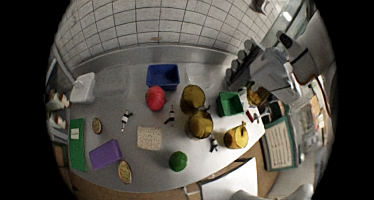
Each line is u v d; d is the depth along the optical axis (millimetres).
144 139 229
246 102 452
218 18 293
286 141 737
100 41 178
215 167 252
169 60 405
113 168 145
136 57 319
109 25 158
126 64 322
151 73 339
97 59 207
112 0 90
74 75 149
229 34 376
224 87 445
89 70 208
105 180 104
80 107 152
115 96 256
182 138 274
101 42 185
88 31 99
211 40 397
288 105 896
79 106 149
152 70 332
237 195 218
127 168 154
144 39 293
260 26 319
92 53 184
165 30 296
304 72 52
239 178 284
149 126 259
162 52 353
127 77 308
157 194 623
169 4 208
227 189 250
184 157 204
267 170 1071
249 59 334
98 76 252
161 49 338
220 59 490
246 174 298
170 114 280
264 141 1222
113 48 246
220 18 294
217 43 419
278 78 122
